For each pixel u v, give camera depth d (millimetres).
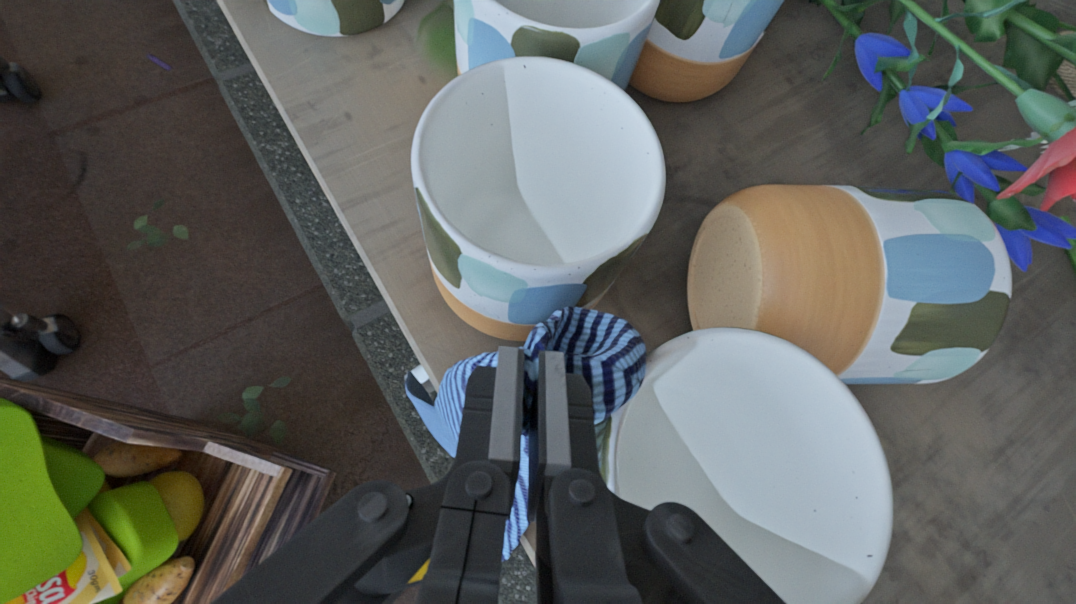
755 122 322
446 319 255
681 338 161
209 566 637
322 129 282
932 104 288
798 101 332
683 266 282
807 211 197
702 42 264
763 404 200
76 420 509
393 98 295
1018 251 272
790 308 191
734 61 284
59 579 532
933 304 194
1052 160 214
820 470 180
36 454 496
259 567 80
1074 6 401
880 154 326
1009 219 266
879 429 265
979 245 198
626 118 193
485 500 95
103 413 555
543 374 125
